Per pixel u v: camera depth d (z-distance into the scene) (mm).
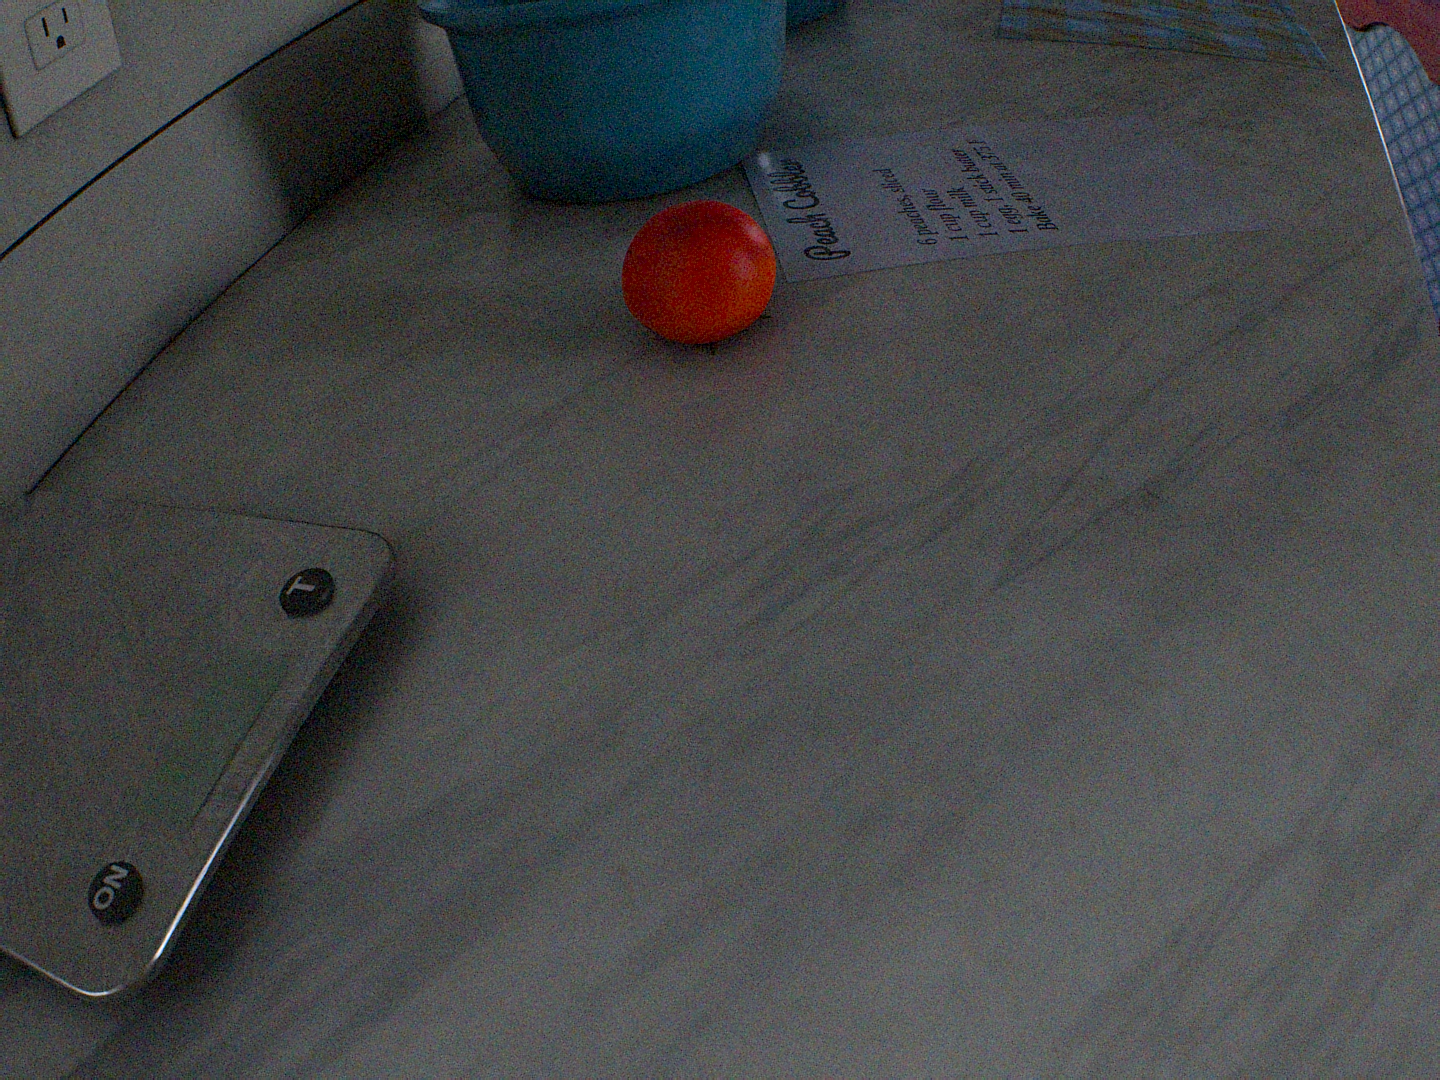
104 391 446
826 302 447
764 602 339
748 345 429
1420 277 461
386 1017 254
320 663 306
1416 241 1327
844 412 398
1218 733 301
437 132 620
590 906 274
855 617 334
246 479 397
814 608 336
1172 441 382
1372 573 339
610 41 441
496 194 544
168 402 442
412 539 366
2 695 304
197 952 265
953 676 318
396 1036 251
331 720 316
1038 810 288
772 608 337
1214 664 317
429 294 477
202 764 283
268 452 407
